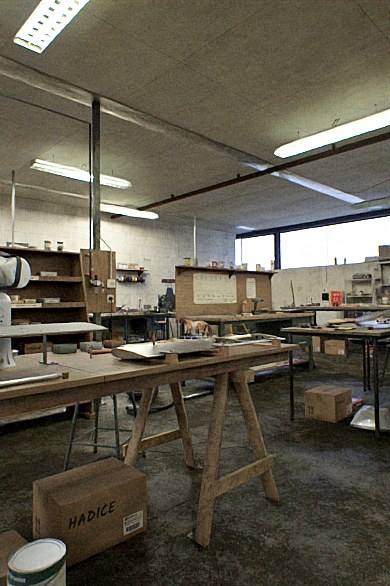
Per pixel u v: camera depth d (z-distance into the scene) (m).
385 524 1.825
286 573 1.506
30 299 3.437
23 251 3.555
